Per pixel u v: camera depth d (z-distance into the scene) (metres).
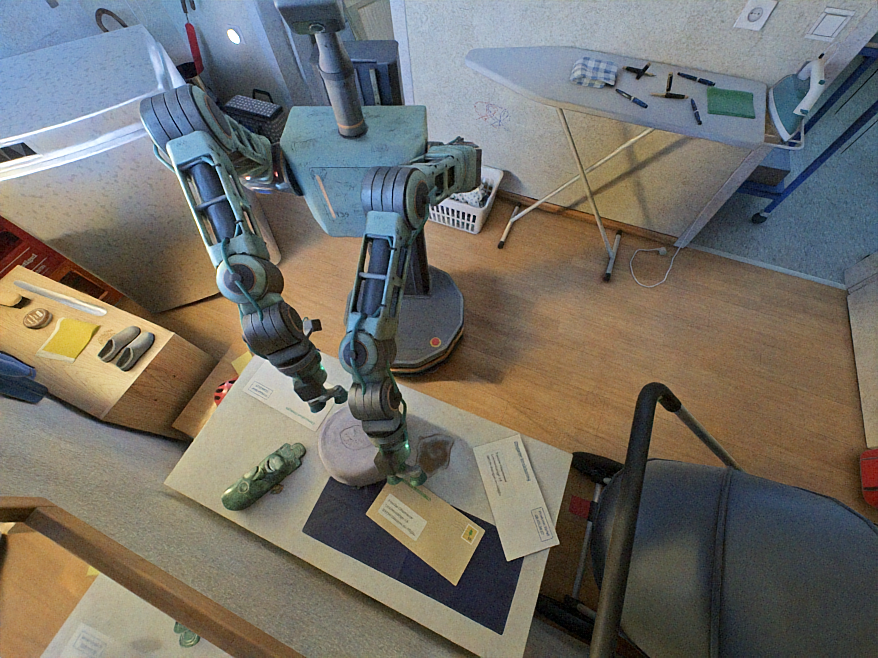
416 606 0.658
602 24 1.376
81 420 1.065
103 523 0.517
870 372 1.637
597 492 1.371
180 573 0.479
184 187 0.510
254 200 2.088
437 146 0.775
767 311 1.866
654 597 0.612
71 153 1.224
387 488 0.746
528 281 1.989
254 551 0.676
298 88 2.299
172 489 0.817
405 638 0.604
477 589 0.667
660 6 1.272
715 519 0.596
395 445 0.595
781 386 1.685
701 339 1.804
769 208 2.023
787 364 1.733
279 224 2.230
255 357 0.893
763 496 0.615
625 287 1.955
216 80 2.406
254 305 0.504
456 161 0.720
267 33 1.973
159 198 1.440
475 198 2.013
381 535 0.710
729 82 1.310
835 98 1.782
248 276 0.499
